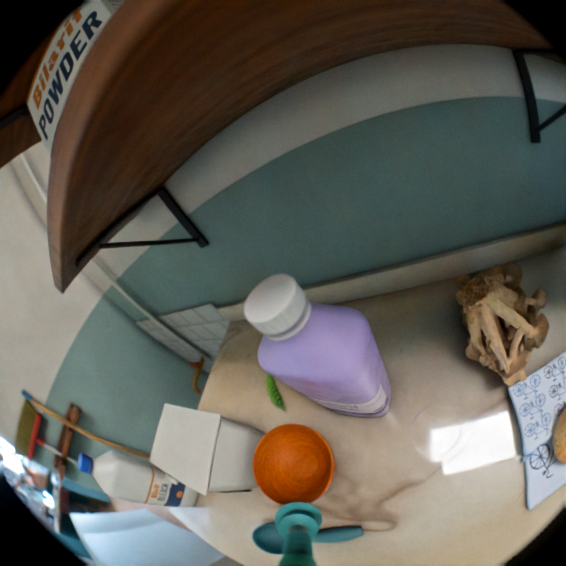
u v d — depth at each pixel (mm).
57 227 74
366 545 100
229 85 92
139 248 429
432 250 302
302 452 239
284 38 57
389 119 182
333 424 259
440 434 175
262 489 181
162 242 290
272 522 166
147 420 725
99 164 65
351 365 120
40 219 405
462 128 156
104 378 612
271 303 117
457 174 203
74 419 354
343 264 364
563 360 97
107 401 582
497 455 106
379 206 271
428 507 110
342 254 348
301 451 241
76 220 90
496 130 134
